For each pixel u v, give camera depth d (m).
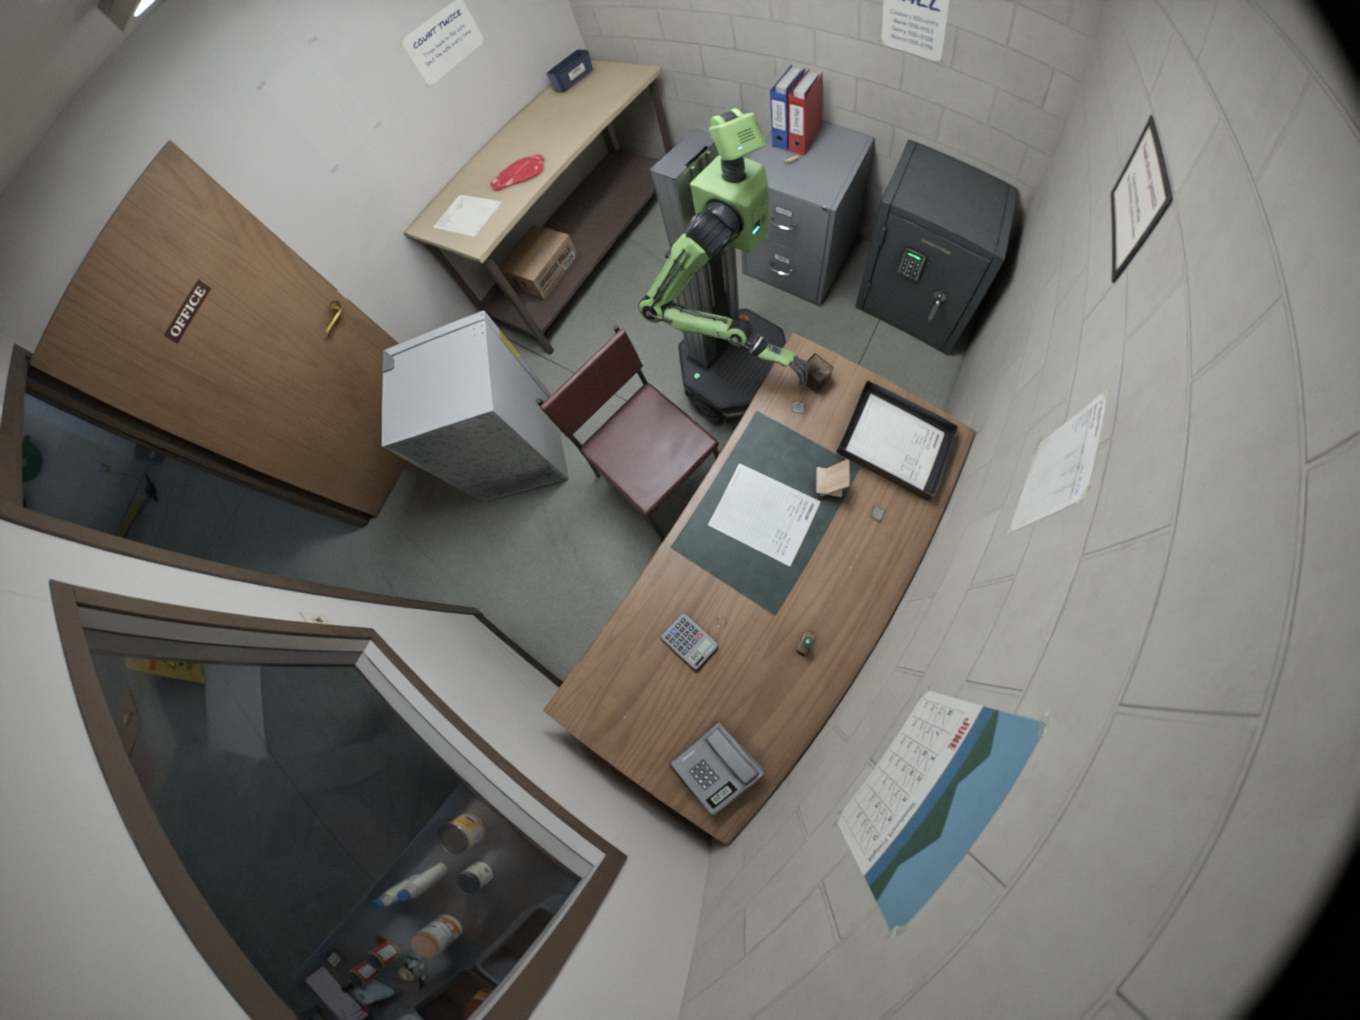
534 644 2.300
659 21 1.894
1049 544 0.556
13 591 0.470
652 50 2.108
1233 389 0.195
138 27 0.801
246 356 1.744
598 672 1.457
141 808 0.388
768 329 2.163
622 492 1.907
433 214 2.168
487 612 2.423
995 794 0.356
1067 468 0.586
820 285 2.223
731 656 1.353
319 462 2.293
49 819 0.263
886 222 1.694
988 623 0.644
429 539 2.656
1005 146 1.314
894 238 1.726
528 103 2.287
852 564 1.321
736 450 1.540
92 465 3.462
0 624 0.402
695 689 1.354
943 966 0.218
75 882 0.226
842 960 0.357
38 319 1.050
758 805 1.179
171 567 0.941
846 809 0.705
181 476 3.688
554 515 2.477
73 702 0.437
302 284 1.830
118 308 1.209
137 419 1.454
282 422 2.022
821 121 1.909
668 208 1.370
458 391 1.819
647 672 1.413
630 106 2.623
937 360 2.087
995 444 1.057
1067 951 0.112
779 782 1.185
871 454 1.389
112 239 1.090
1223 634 0.143
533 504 2.530
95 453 3.452
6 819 0.208
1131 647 0.267
